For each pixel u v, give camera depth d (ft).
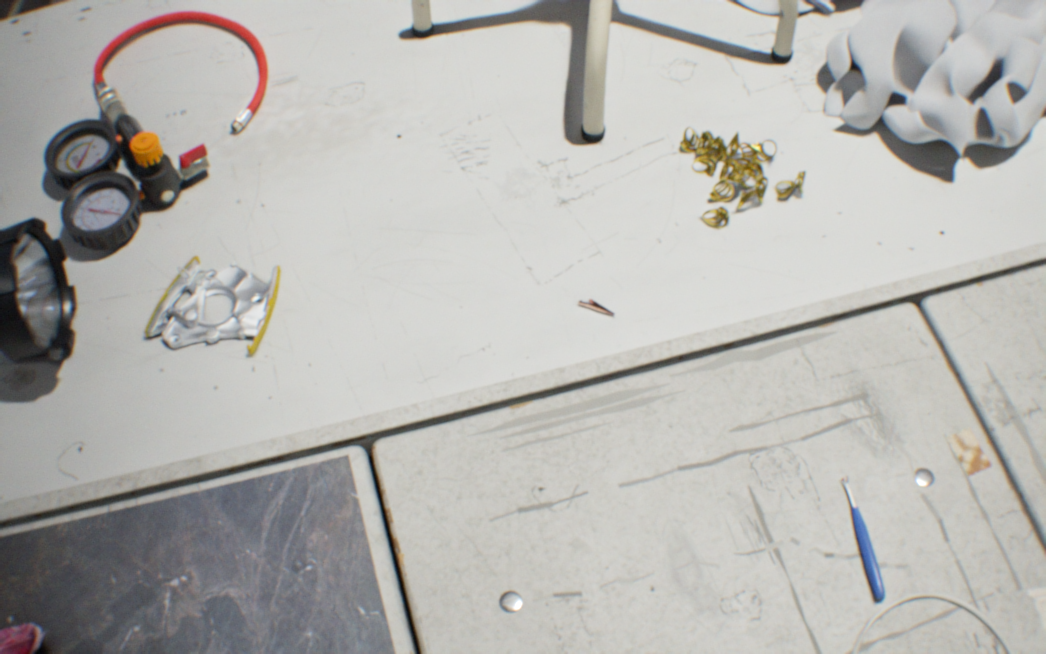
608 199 4.161
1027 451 3.468
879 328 3.763
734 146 4.311
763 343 3.737
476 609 3.222
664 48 4.644
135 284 3.978
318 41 4.717
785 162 4.261
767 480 3.443
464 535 3.359
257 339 3.780
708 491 3.427
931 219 4.091
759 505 3.394
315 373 3.746
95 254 4.066
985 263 3.943
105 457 3.566
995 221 4.085
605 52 4.047
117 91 4.464
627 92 4.490
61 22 4.893
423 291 3.933
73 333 3.798
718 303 3.882
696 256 4.001
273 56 4.671
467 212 4.136
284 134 4.394
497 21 4.760
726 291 3.910
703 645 3.142
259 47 4.635
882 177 4.214
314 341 3.820
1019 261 3.947
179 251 4.062
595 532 3.358
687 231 4.068
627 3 4.821
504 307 3.887
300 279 3.974
